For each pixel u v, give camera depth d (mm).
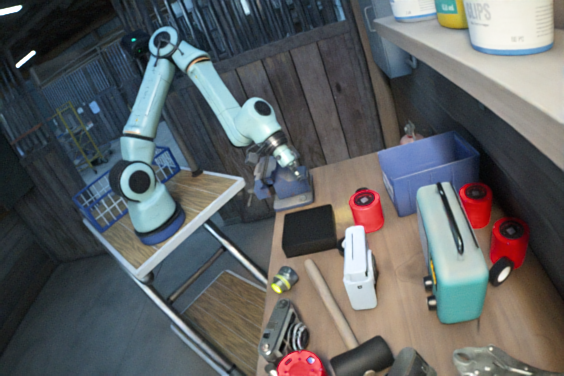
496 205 702
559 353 379
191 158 1186
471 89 309
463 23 418
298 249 799
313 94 1964
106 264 2777
